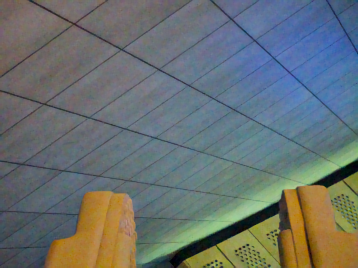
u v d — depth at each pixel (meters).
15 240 3.414
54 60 2.127
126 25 2.168
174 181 3.961
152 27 2.265
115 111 2.692
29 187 2.912
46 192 3.065
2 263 3.627
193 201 4.608
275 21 2.737
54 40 2.029
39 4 1.839
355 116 4.904
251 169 4.671
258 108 3.592
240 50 2.808
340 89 4.089
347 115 4.752
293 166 5.287
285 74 3.349
